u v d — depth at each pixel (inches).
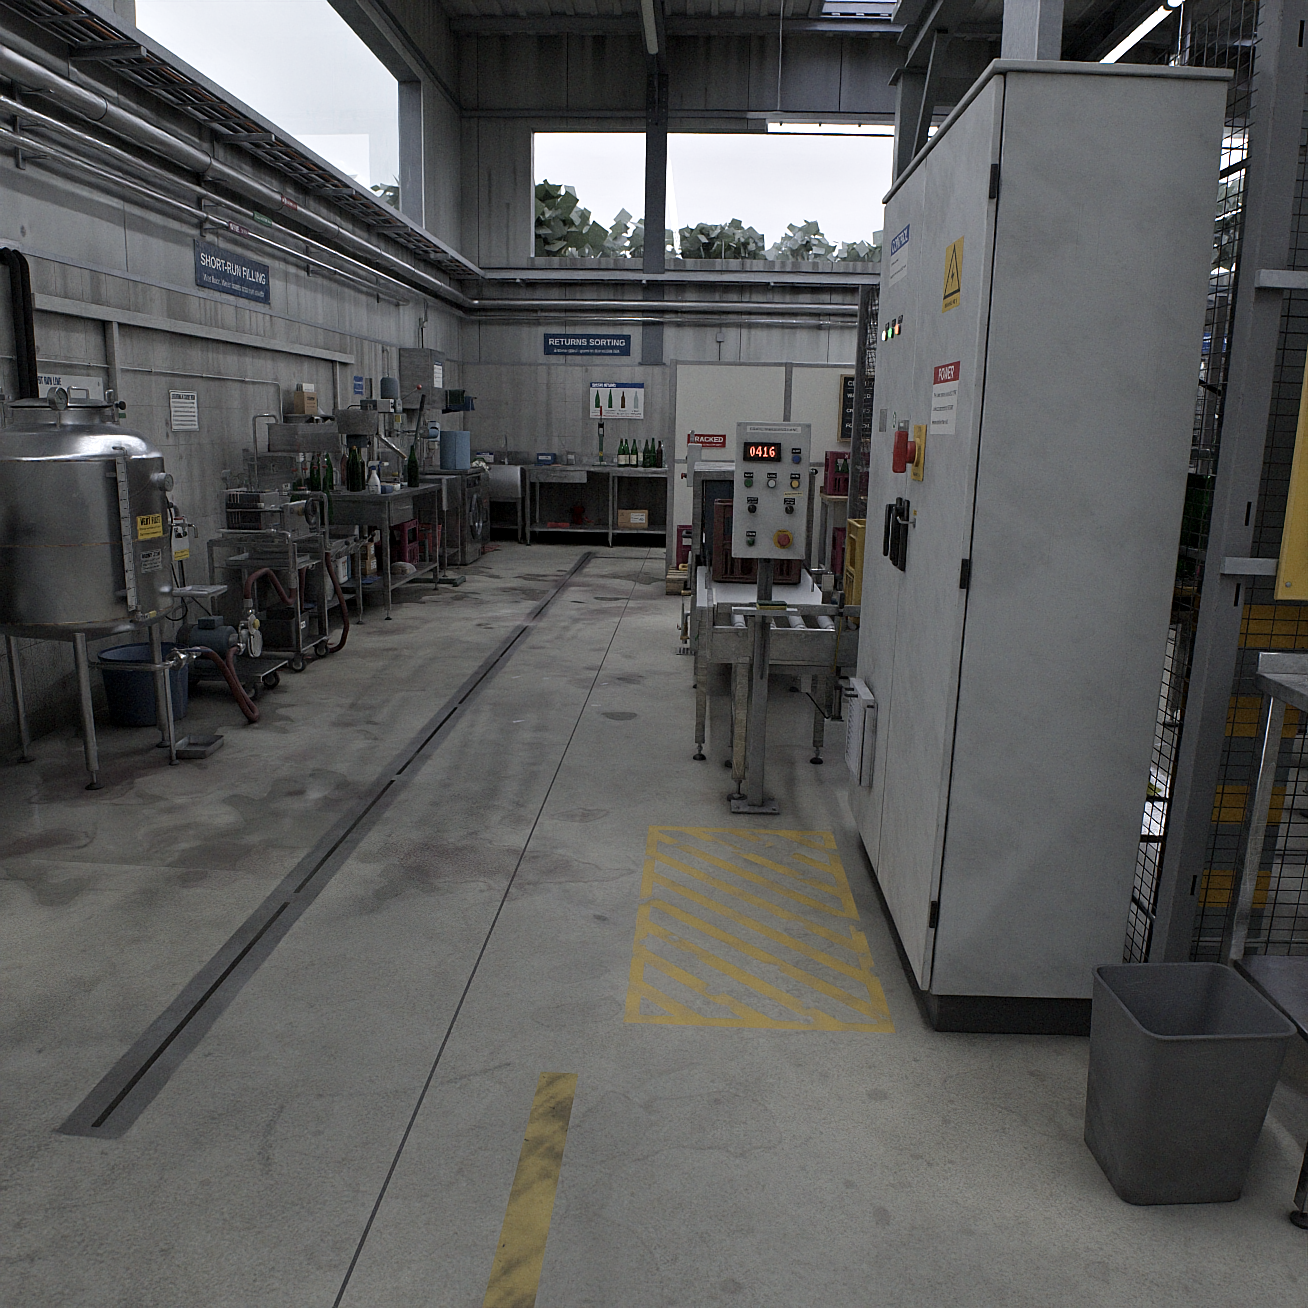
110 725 176.81
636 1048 87.96
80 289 175.23
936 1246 66.23
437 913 111.69
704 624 160.67
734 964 102.32
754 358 459.64
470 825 136.57
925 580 93.41
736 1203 70.03
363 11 315.36
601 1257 65.04
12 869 118.97
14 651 153.09
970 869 87.00
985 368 78.42
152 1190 69.33
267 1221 67.07
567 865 124.80
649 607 304.07
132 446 143.18
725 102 436.51
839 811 144.27
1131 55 423.73
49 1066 82.48
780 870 124.45
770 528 132.10
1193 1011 75.59
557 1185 71.43
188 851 125.82
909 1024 92.16
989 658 82.94
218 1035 87.93
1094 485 79.53
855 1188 71.58
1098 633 82.05
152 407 201.42
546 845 130.63
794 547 132.48
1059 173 74.66
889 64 429.78
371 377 337.77
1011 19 95.71
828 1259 65.13
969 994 89.58
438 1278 62.95
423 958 102.11
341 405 310.32
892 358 112.27
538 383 466.67
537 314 460.00
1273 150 68.88
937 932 88.51
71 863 121.23
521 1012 93.05
